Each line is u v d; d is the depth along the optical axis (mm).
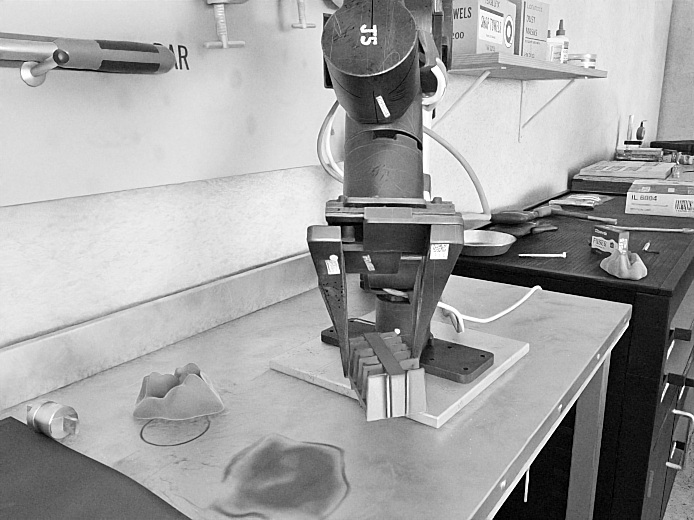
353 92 352
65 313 641
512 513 1147
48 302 624
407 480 458
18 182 549
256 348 716
